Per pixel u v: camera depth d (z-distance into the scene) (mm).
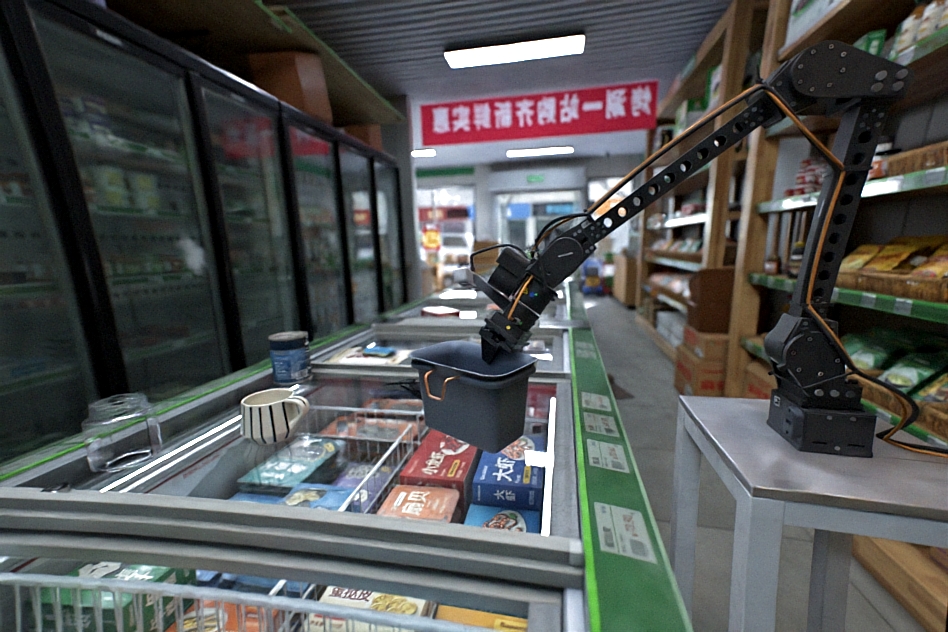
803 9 1984
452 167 8797
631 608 367
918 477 567
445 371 638
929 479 564
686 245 3887
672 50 3806
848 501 524
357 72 4013
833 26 1855
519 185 8307
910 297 1346
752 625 579
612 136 6733
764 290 2640
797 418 620
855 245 2210
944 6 1349
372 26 3231
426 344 1629
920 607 1268
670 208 5855
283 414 675
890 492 534
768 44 2193
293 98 2761
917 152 1335
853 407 619
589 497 514
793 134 2226
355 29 3261
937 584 1258
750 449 633
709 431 692
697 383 2676
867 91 538
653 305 4721
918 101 1823
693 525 862
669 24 3350
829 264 603
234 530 475
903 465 594
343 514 493
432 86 4388
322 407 1100
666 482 1923
